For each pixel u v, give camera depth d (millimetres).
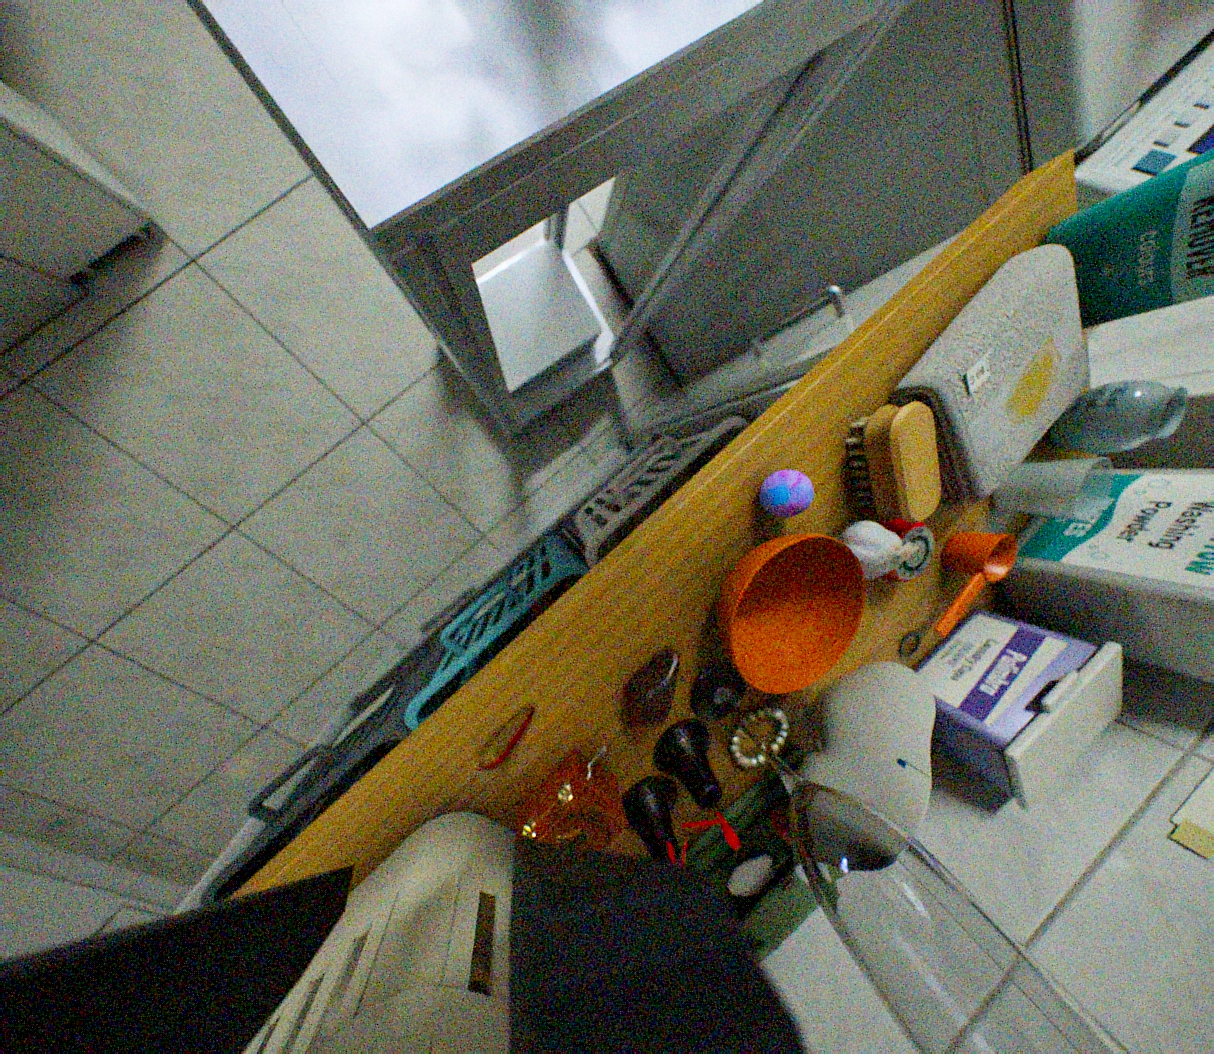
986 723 282
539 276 677
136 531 762
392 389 847
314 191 725
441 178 122
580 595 215
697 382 755
